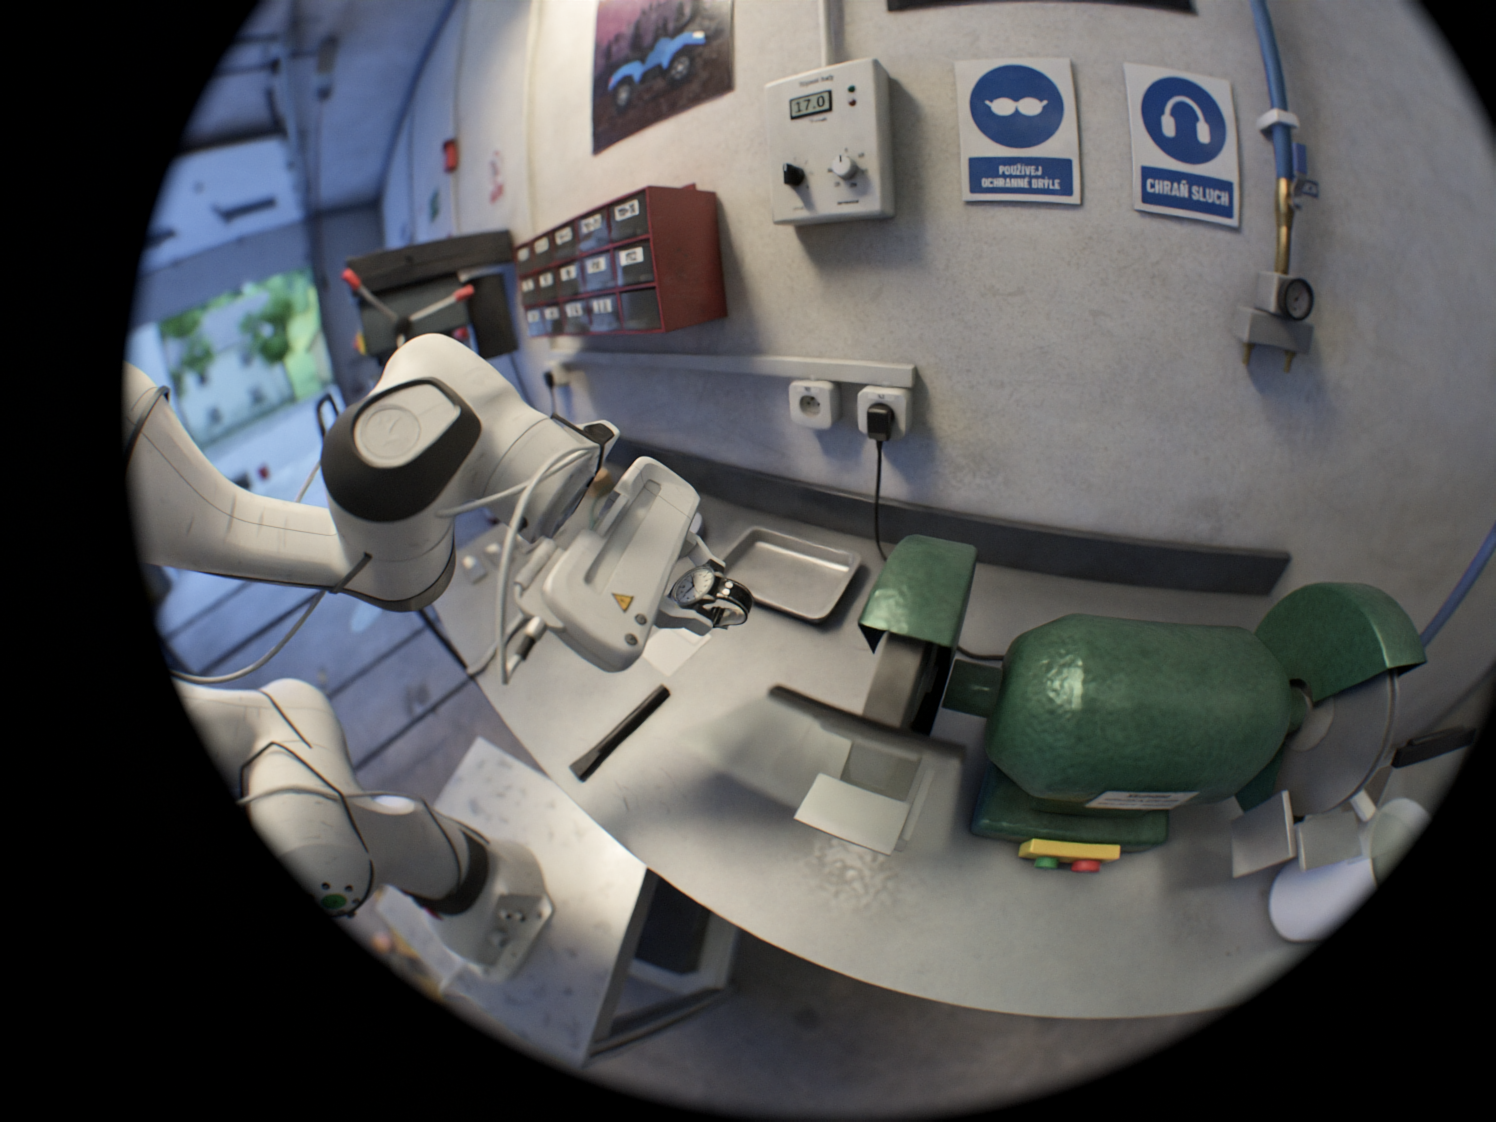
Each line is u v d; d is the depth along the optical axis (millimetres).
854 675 443
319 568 106
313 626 790
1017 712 204
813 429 688
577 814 301
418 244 622
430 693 844
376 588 135
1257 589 404
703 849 228
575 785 264
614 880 225
